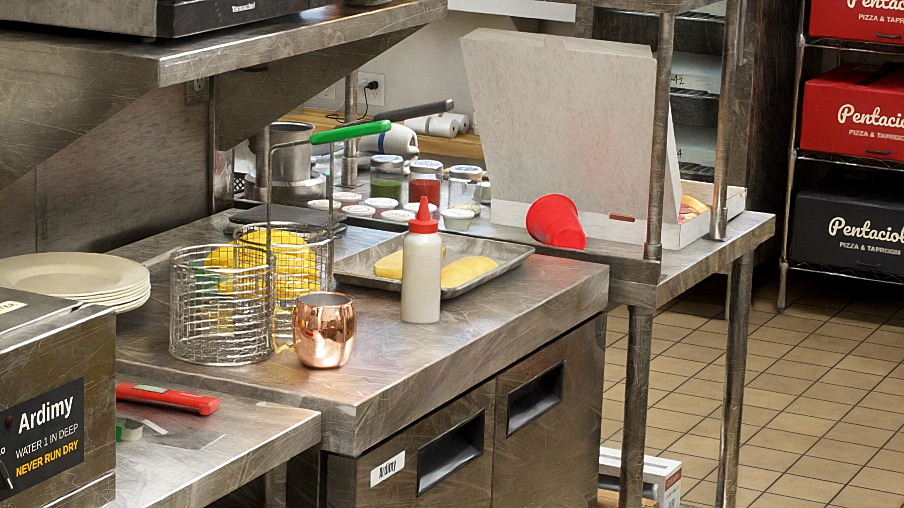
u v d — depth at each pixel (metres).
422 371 3.071
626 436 3.817
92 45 3.029
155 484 2.604
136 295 3.227
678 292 3.801
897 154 6.532
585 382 3.650
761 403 5.928
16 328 2.341
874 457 5.524
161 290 3.421
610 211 3.984
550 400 3.541
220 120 3.944
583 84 3.810
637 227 3.972
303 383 2.979
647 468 4.357
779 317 6.789
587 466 3.715
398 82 7.826
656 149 3.685
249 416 2.864
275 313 3.055
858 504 5.187
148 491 2.580
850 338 6.586
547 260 3.697
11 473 2.318
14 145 3.089
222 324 3.247
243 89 3.909
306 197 4.116
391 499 3.033
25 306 2.420
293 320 3.044
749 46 6.444
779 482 5.317
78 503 2.441
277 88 3.877
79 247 3.630
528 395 3.516
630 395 3.796
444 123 7.498
